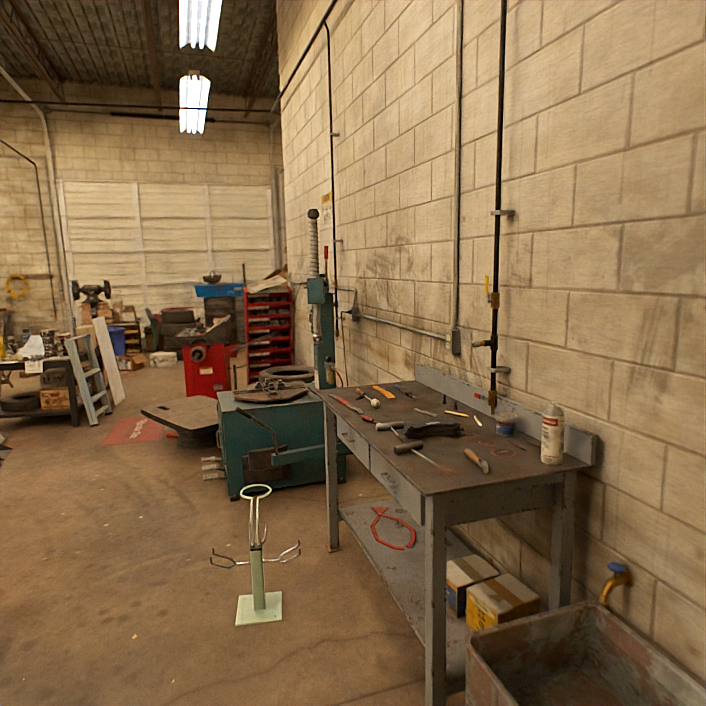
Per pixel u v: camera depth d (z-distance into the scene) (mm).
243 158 9832
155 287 9699
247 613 2276
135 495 3495
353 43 3499
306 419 3463
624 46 1448
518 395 2035
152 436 4689
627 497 1559
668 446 1413
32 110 8678
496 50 2001
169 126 9354
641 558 1528
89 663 2025
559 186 1728
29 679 1958
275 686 1889
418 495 1563
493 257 2123
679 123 1309
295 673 1945
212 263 9901
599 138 1554
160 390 6456
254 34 7117
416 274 2834
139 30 7002
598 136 1557
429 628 1587
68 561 2731
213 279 9381
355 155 3633
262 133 9867
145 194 9385
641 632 1554
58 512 3283
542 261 1839
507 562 2202
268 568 2615
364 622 2208
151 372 7580
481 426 2023
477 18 2107
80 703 1843
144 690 1889
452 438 1893
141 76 8689
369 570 2577
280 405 3387
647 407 1463
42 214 8898
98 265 9341
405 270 2971
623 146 1474
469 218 2275
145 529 3038
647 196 1411
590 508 1708
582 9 1581
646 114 1397
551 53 1720
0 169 8670
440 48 2405
